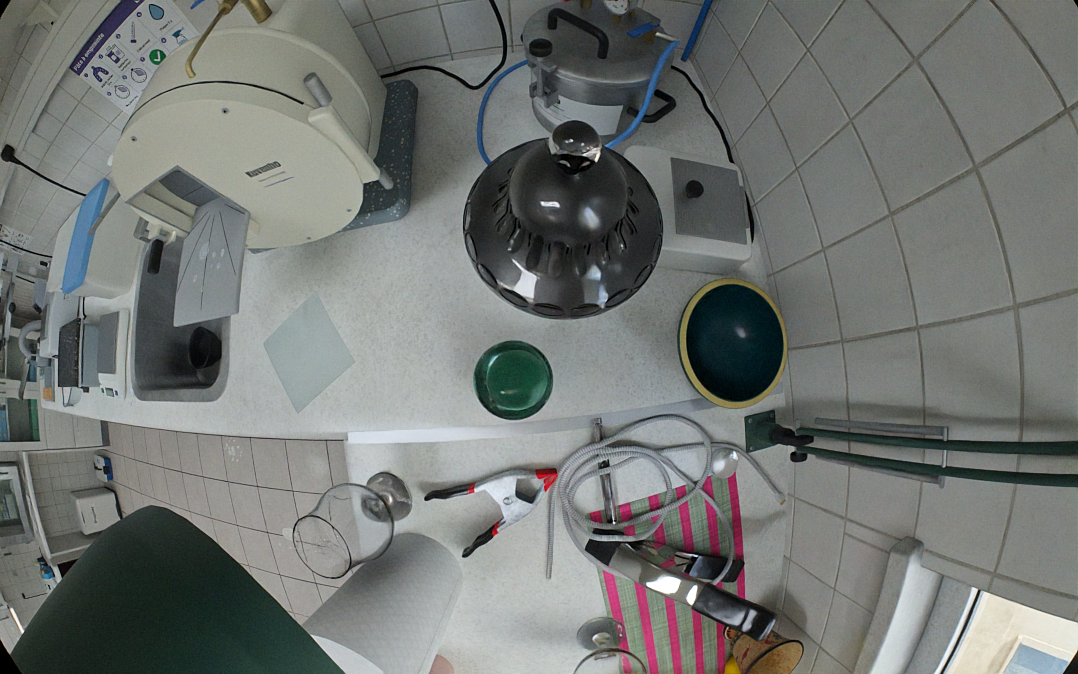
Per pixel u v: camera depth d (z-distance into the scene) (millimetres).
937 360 173
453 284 437
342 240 446
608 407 417
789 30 252
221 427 405
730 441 410
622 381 421
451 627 370
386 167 423
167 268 522
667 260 408
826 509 312
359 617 203
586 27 288
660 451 402
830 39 201
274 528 1198
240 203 274
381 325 429
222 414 408
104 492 1037
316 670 53
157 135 137
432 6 372
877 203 224
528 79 487
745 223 377
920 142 151
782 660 266
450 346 426
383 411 414
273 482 1233
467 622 372
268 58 168
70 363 315
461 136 469
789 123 320
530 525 395
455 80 487
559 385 420
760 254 446
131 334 422
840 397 306
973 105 82
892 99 163
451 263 441
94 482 1039
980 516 97
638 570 321
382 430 411
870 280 252
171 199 254
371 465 404
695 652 359
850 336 289
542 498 401
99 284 340
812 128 284
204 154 186
